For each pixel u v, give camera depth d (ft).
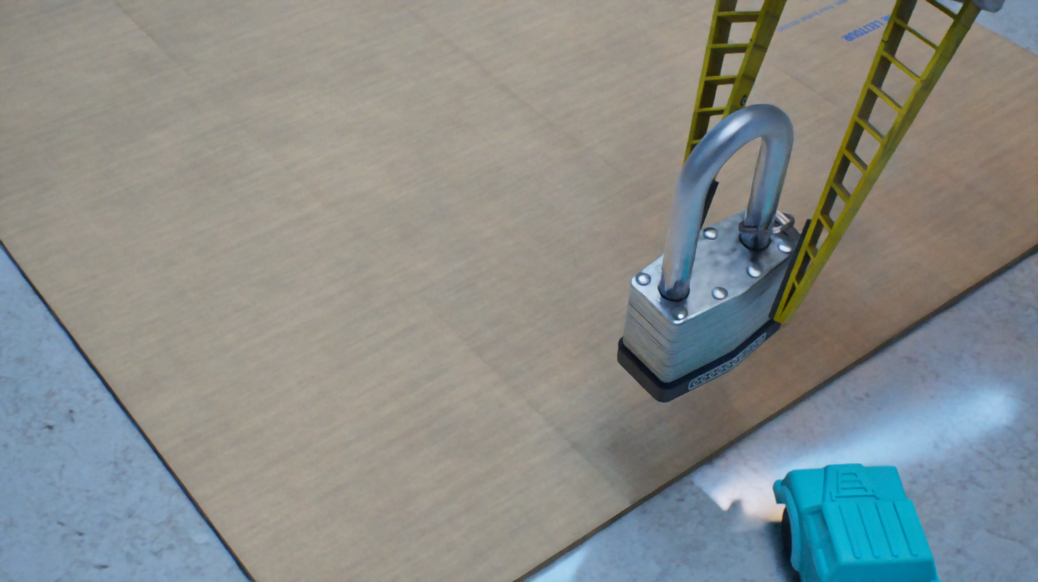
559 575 1.379
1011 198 1.842
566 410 1.529
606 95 1.991
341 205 1.784
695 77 2.034
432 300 1.655
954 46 1.247
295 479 1.443
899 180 1.863
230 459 1.460
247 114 1.927
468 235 1.747
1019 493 1.477
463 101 1.968
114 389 1.530
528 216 1.780
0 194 1.777
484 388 1.550
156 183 1.805
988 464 1.507
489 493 1.438
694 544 1.413
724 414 1.532
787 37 2.125
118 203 1.772
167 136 1.882
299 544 1.381
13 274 1.683
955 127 1.960
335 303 1.645
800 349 1.613
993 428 1.547
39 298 1.653
